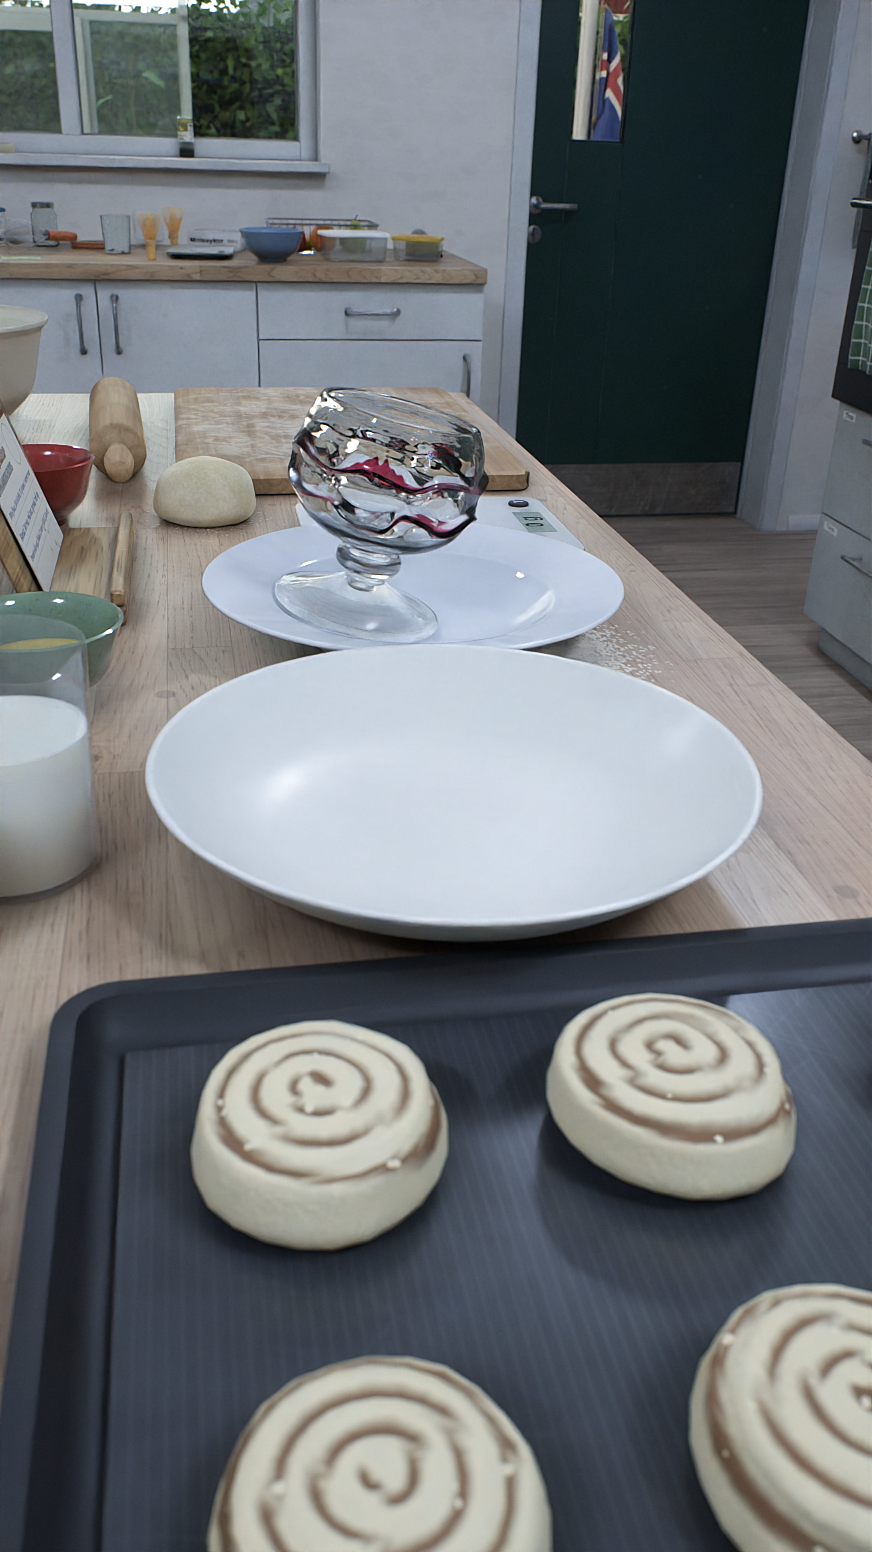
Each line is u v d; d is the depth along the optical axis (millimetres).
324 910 467
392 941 531
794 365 4142
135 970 507
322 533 929
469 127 3648
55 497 1027
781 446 4262
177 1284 364
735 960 507
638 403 4299
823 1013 487
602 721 663
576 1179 405
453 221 3757
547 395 4229
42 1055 459
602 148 3908
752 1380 304
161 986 469
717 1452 299
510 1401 333
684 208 4035
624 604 927
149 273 3119
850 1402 297
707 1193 386
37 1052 461
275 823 589
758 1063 408
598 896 535
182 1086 439
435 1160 387
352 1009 480
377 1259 374
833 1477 283
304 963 515
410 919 456
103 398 1302
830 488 3147
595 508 4442
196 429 1337
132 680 772
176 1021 468
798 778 680
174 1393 332
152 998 466
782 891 576
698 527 4420
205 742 610
